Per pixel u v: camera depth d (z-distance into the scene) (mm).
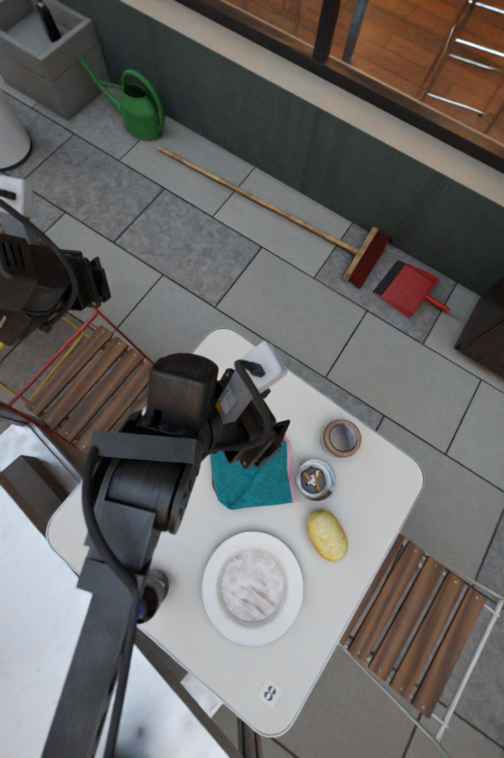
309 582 741
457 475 1558
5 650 724
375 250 1795
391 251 1870
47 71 1764
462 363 1711
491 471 1571
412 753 1271
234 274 1781
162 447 309
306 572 746
